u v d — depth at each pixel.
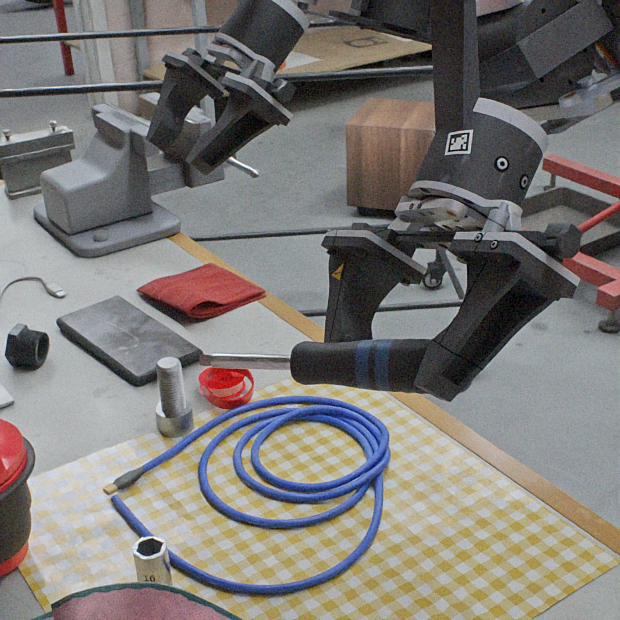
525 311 0.458
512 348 2.639
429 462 0.784
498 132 0.496
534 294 0.455
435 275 2.911
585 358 2.584
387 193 3.325
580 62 0.526
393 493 0.753
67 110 4.578
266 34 0.776
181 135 1.196
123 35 2.505
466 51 0.495
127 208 1.176
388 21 0.811
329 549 0.702
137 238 1.148
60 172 1.169
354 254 0.543
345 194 3.598
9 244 1.170
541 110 0.539
